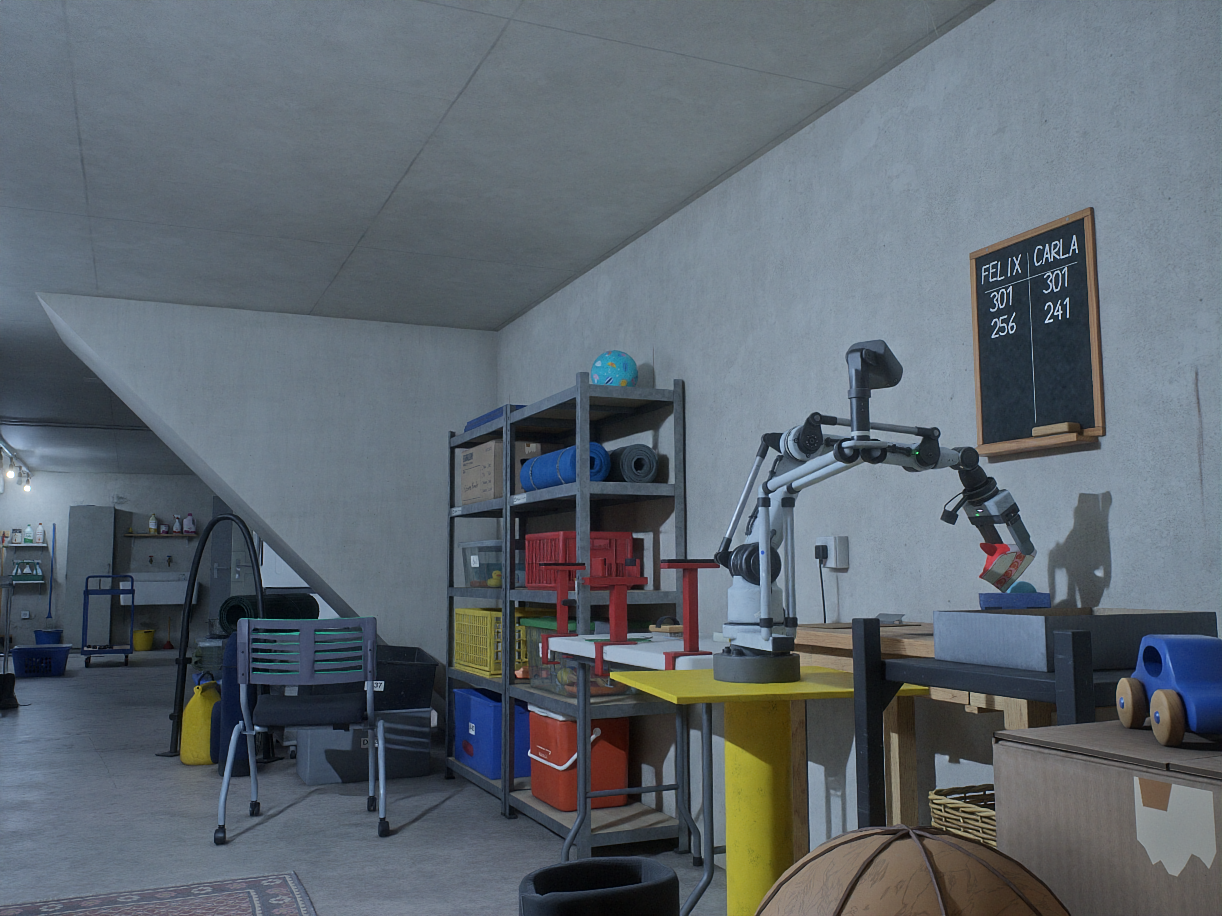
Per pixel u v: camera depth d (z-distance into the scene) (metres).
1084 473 2.269
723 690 1.809
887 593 2.845
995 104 2.547
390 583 5.667
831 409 3.105
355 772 5.089
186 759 5.552
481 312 5.594
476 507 4.856
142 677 10.321
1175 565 2.063
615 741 4.051
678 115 3.192
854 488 2.992
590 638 3.372
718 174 3.669
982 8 2.594
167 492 14.547
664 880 0.795
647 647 3.014
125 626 14.183
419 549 5.746
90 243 4.389
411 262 4.686
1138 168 2.173
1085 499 2.264
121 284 5.012
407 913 3.114
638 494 3.819
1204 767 0.578
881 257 2.920
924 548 2.719
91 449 11.586
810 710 3.146
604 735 4.035
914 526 2.757
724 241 3.714
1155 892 0.596
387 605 5.650
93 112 3.147
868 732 1.542
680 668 2.685
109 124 3.231
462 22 2.645
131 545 14.306
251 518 5.932
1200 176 2.044
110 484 14.276
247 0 2.537
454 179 3.700
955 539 2.617
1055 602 2.327
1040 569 2.369
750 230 3.557
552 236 4.335
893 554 2.829
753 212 3.544
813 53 2.815
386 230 4.246
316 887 3.378
